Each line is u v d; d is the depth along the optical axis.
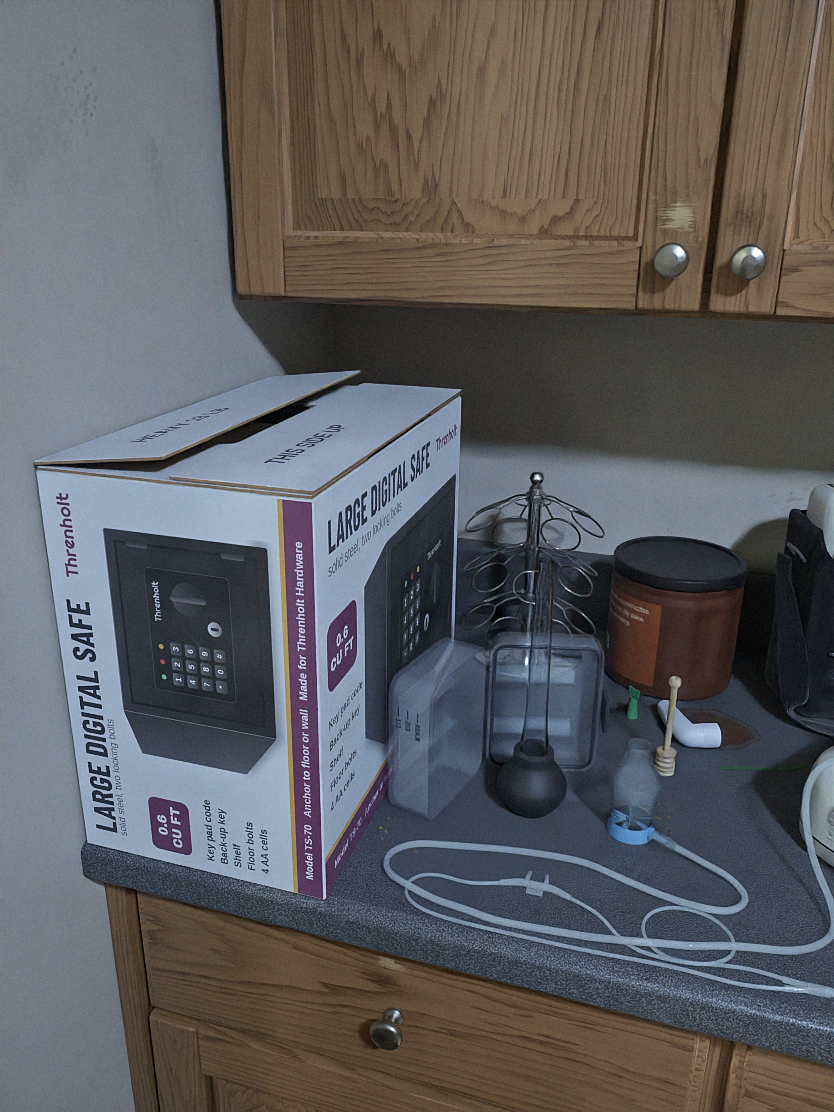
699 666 1.050
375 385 1.008
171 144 0.822
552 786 0.835
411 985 0.776
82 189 0.713
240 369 0.995
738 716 1.029
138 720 0.743
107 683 0.740
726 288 0.789
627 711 1.023
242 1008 0.851
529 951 0.701
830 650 0.984
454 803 0.873
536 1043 0.755
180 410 0.866
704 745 0.955
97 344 0.753
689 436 1.147
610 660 1.105
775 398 1.101
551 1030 0.745
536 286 0.837
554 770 0.843
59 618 0.733
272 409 0.816
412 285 0.872
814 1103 0.690
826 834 0.781
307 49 0.832
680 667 1.042
